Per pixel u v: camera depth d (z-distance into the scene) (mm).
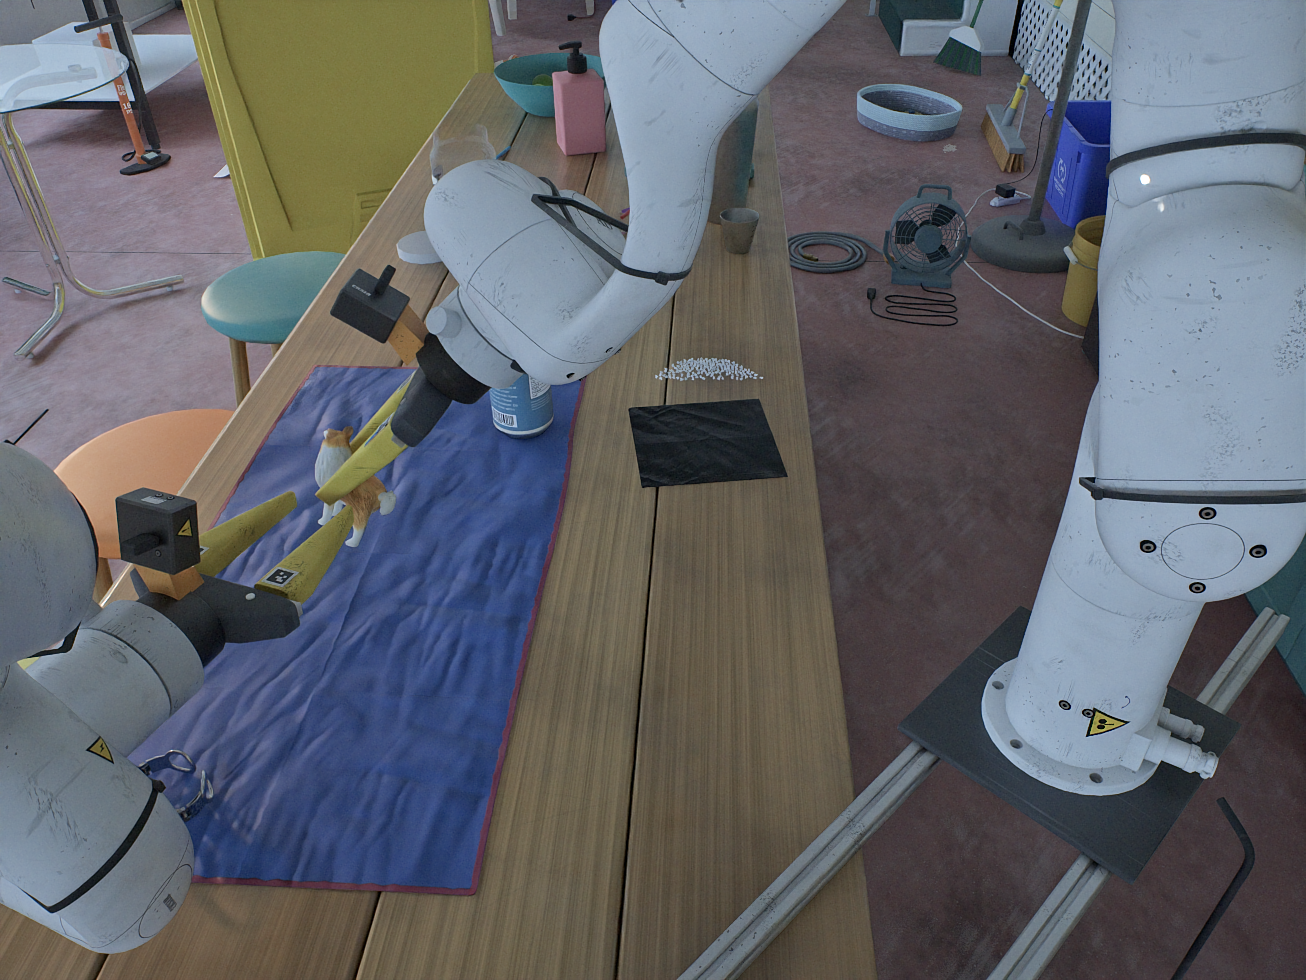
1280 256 412
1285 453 449
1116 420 471
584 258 585
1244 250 414
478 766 747
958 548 2331
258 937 645
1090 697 655
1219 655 2054
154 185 4276
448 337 677
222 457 1071
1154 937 1583
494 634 855
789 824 705
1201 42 426
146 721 575
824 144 4556
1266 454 449
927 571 2270
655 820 709
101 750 515
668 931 644
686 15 469
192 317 3308
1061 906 635
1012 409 2794
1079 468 617
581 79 1735
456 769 745
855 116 4870
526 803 722
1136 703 654
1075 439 2673
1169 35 430
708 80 486
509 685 810
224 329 1895
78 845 494
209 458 1070
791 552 935
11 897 553
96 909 514
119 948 552
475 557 935
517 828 706
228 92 2657
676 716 783
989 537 2360
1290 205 446
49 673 548
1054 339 3103
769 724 775
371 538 959
